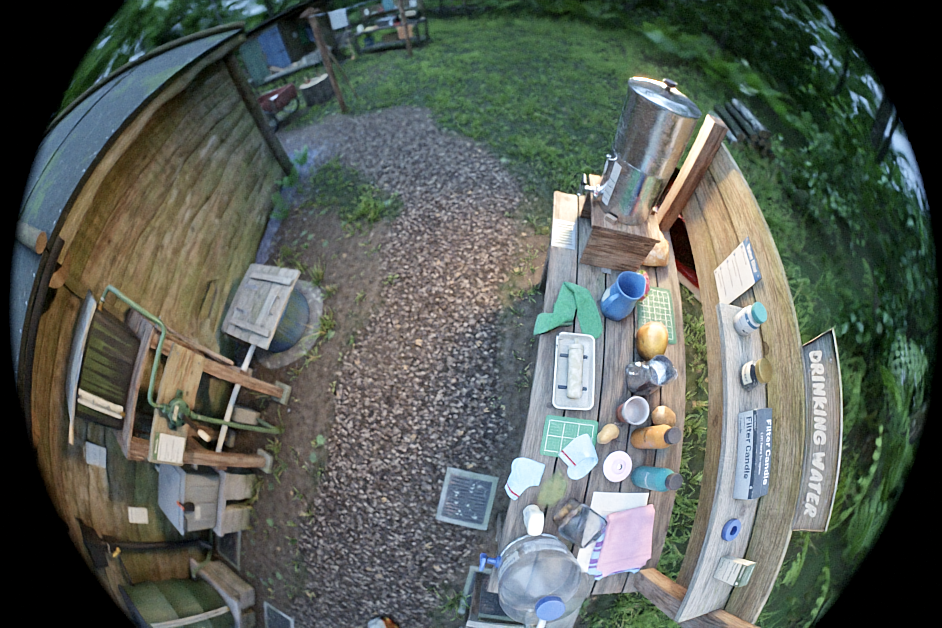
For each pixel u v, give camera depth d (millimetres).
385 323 1921
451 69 3792
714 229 772
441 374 1753
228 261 1857
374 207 2413
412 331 1885
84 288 438
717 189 741
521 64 3934
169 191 1118
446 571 1216
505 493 1426
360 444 1580
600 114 3023
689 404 1533
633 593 1008
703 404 1517
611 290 921
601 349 952
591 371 904
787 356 392
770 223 2129
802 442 272
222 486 1126
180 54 693
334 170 2750
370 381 1750
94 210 456
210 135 1440
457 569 1222
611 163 765
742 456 383
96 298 537
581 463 793
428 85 3597
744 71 3657
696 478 1306
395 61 4416
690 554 465
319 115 3567
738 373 480
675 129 522
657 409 795
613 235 911
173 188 1153
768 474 314
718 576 262
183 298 1323
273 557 1179
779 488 285
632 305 891
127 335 591
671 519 1154
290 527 1309
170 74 610
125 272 788
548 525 716
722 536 320
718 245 748
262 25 3640
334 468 1512
